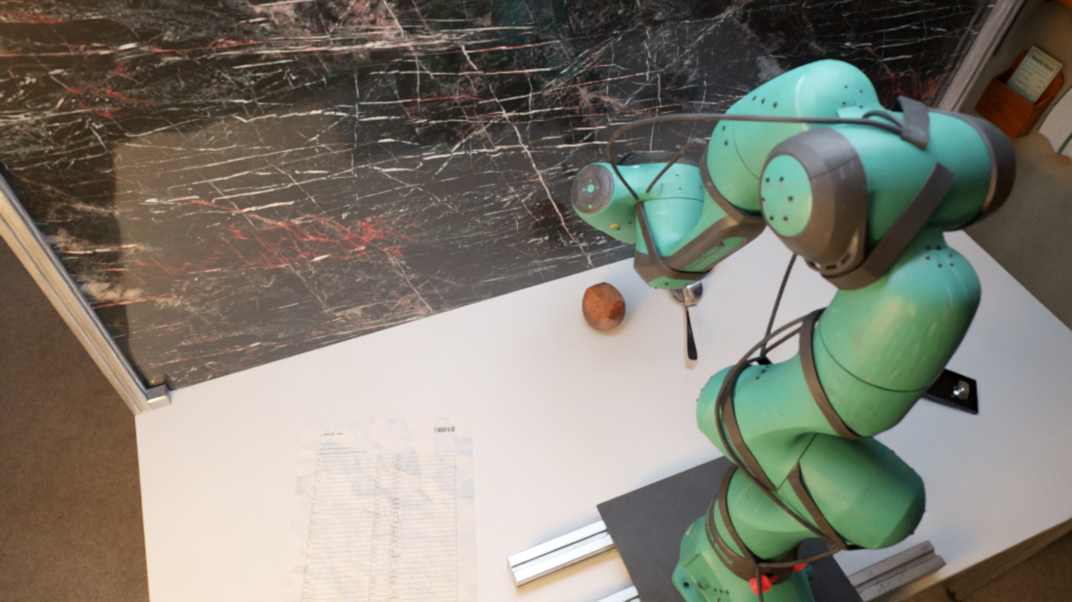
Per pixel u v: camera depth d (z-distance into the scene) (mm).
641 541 1085
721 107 1280
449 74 1018
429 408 1272
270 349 1297
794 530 820
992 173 606
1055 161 2004
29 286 2444
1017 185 2126
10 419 2127
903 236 585
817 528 788
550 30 1028
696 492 1137
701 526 1021
